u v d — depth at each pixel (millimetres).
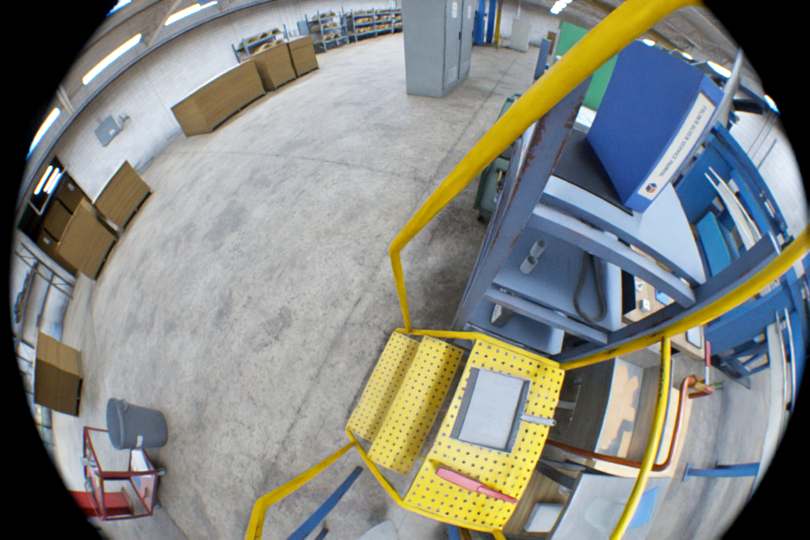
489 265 473
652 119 180
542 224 323
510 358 712
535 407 629
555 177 327
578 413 676
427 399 886
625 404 676
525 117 160
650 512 250
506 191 754
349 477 930
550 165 233
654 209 303
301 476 430
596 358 498
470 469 555
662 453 772
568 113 168
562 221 307
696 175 1265
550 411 616
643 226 280
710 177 1093
